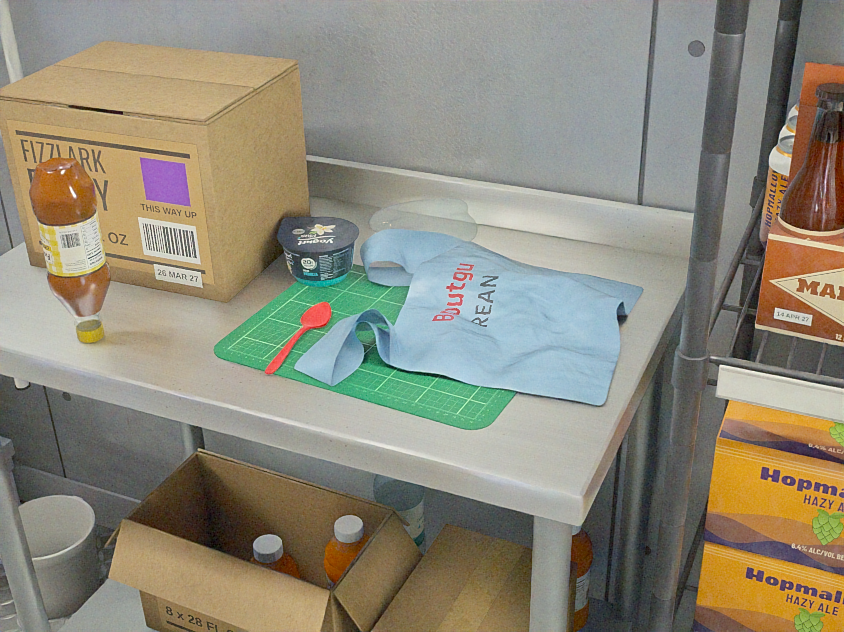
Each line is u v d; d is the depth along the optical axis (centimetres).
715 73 88.2
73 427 224.2
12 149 141.4
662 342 131.7
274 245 149.1
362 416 117.9
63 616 211.6
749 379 100.2
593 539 181.5
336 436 115.4
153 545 162.6
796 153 102.8
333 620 154.6
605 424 115.7
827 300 101.1
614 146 147.7
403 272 145.7
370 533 170.1
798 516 109.8
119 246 142.3
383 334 126.8
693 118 141.5
